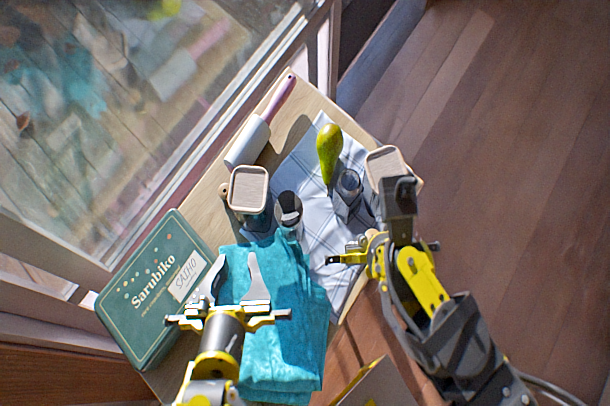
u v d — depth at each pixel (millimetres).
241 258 674
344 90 1648
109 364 861
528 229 1429
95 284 716
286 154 767
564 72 1650
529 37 1716
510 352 1292
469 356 365
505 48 1701
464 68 1672
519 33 1725
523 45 1703
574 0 1775
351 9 1793
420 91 1640
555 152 1528
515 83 1647
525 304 1342
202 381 407
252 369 583
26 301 641
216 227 721
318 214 723
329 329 656
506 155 1531
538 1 1781
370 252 503
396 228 425
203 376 437
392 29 1748
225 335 439
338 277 683
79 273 664
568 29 1723
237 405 379
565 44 1697
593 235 1414
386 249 413
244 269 663
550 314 1328
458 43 1717
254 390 596
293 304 634
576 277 1367
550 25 1734
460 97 1625
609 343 1293
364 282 680
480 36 1726
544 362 1279
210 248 709
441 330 366
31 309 659
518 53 1690
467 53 1698
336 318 661
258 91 887
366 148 766
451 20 1761
